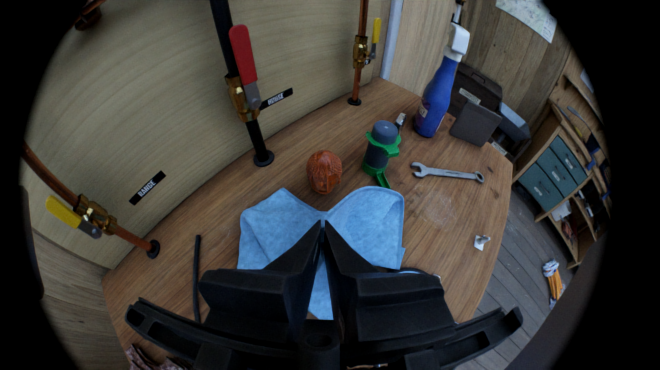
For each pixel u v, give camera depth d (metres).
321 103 0.367
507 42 0.672
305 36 0.228
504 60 0.820
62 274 0.094
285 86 0.276
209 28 0.135
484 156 0.305
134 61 0.098
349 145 0.314
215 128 0.235
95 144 0.107
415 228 0.234
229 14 0.114
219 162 0.278
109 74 0.083
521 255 0.847
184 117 0.189
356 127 0.339
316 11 0.202
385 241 0.214
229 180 0.283
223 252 0.223
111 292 0.169
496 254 0.199
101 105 0.093
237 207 0.258
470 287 0.182
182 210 0.256
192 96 0.180
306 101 0.333
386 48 0.413
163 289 0.190
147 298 0.179
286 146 0.317
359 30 0.245
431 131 0.309
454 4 0.477
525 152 1.010
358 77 0.328
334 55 0.295
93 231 0.103
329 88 0.352
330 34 0.253
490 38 0.788
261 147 0.272
